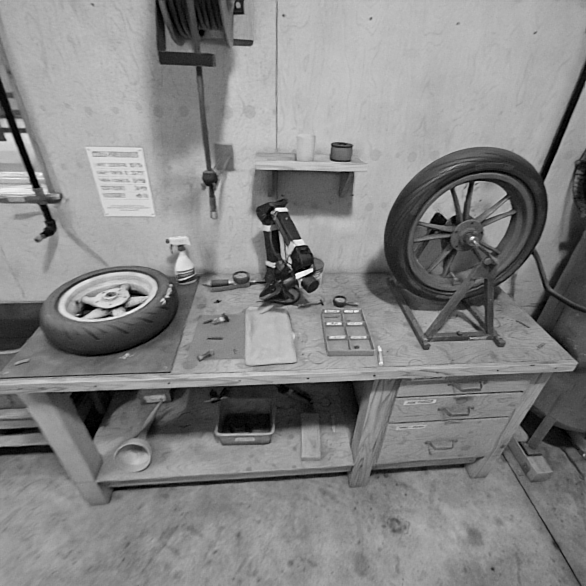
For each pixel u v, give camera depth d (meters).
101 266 1.590
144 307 1.214
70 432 1.300
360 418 1.475
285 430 1.723
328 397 1.907
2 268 1.551
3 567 1.375
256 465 1.566
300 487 1.698
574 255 1.516
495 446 1.611
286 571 1.413
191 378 1.115
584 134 1.449
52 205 1.417
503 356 1.259
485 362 1.230
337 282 1.643
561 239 1.733
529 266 1.809
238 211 1.504
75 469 1.418
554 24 1.220
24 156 1.260
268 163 1.214
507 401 1.391
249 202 1.486
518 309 1.518
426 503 1.659
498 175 1.118
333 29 1.174
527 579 1.421
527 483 1.760
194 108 1.269
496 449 1.627
